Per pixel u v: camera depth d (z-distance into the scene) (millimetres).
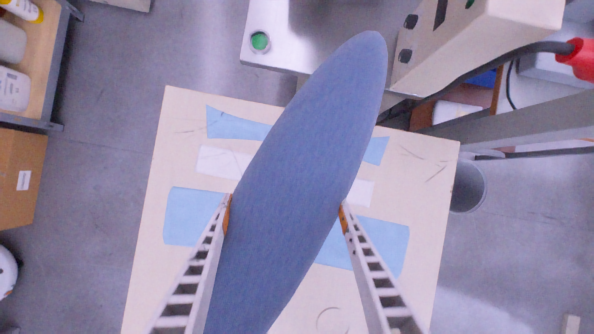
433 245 535
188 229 500
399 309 111
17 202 1158
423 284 534
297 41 510
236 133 506
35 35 1134
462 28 306
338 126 167
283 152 164
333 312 520
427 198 534
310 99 172
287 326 514
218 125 503
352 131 169
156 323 98
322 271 519
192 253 127
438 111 1140
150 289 495
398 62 494
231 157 505
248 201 161
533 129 410
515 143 480
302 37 511
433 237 535
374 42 187
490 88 1178
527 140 446
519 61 634
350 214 163
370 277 123
